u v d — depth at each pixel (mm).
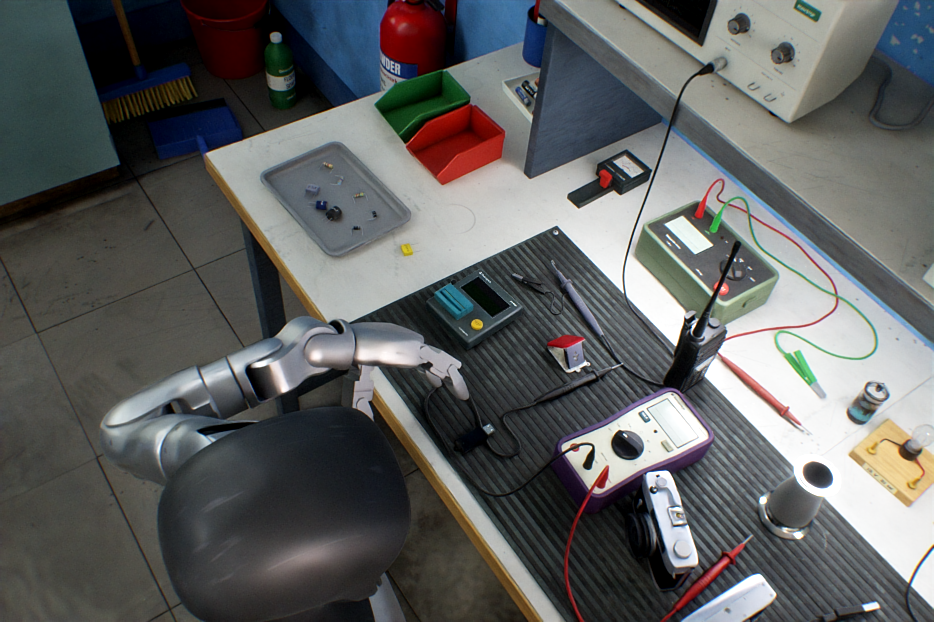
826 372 1166
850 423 1118
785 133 965
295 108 2676
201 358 2082
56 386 2005
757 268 1195
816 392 1139
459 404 1087
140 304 2167
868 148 960
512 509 1004
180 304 2177
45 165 2196
